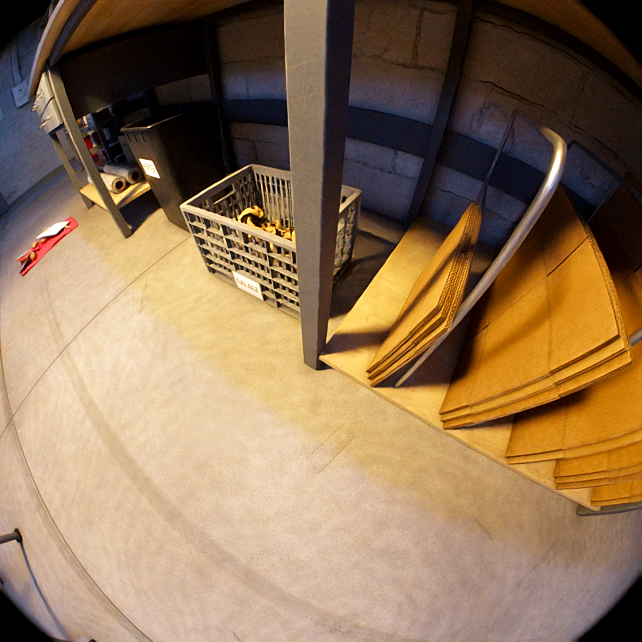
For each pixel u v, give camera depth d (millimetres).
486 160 576
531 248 400
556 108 337
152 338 642
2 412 438
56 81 300
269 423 525
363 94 650
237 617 274
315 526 403
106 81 473
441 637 221
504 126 481
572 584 192
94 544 311
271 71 718
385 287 637
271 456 485
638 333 116
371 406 549
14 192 1756
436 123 567
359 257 831
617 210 285
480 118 509
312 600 309
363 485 451
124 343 629
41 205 1403
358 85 631
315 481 457
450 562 338
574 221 264
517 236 162
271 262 549
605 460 232
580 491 306
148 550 337
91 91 453
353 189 592
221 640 230
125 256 854
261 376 589
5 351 575
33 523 277
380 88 605
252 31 586
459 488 432
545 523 342
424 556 354
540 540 319
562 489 310
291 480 457
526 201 577
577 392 287
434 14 326
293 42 115
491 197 667
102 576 265
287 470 469
